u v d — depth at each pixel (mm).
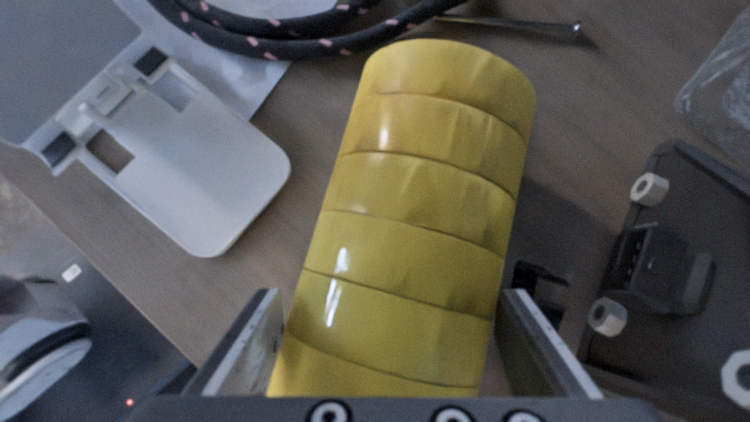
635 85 224
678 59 229
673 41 232
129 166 190
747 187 139
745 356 106
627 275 156
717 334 126
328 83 212
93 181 193
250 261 191
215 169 193
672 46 231
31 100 126
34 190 191
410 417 65
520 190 207
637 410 66
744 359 106
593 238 204
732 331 121
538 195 207
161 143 193
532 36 226
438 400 68
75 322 733
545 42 226
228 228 189
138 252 188
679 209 171
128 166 190
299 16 218
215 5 216
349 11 210
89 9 125
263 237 193
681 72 228
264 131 204
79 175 193
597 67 225
